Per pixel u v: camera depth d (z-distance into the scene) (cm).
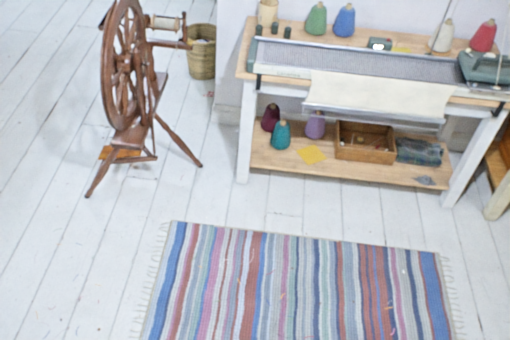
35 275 211.6
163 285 211.6
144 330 196.9
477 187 266.3
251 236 232.8
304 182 260.6
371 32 232.8
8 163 256.6
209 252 225.0
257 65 199.2
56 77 311.2
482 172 274.6
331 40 225.3
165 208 242.1
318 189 257.5
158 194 248.1
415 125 277.6
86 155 264.3
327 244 232.4
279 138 249.7
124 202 243.1
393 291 216.7
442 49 219.9
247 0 234.0
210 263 220.9
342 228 240.8
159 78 250.9
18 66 316.9
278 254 226.6
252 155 252.2
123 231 230.8
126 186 250.6
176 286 211.7
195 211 241.9
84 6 376.4
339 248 231.2
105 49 174.1
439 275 224.1
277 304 208.6
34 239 224.5
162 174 258.0
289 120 273.8
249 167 265.7
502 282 224.3
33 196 242.1
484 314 212.2
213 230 233.9
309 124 258.9
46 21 357.6
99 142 272.0
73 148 267.4
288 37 222.1
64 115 286.0
